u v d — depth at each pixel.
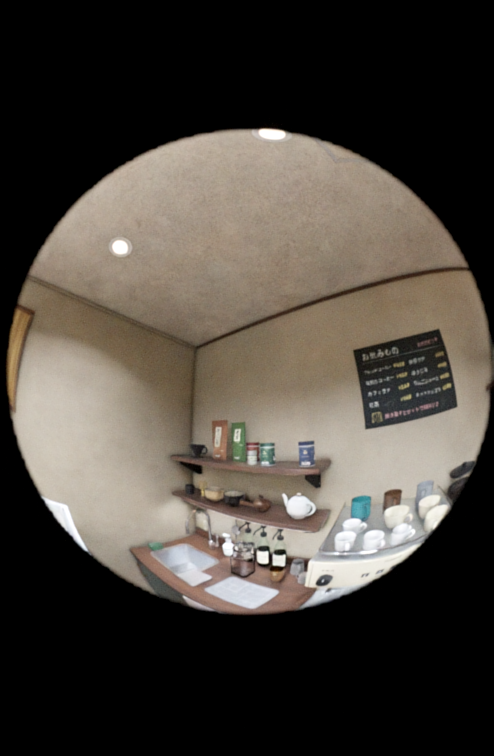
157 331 1.353
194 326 1.351
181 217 0.558
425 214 0.319
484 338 0.378
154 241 0.645
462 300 0.511
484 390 0.364
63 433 0.661
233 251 0.759
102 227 0.476
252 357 1.281
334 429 0.873
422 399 0.641
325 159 0.292
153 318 1.207
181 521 1.108
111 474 0.842
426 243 0.499
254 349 1.288
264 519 0.735
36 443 0.468
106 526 0.647
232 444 1.101
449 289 0.578
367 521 0.467
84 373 0.854
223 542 0.995
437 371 0.613
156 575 0.478
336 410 0.892
